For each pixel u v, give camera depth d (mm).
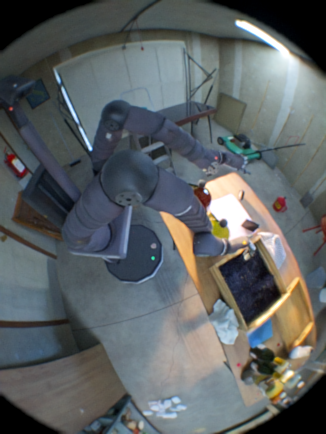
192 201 296
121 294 1441
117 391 746
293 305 520
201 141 2460
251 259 688
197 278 754
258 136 2057
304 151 1192
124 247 647
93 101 1878
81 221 313
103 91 1790
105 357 1052
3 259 807
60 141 2247
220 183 1028
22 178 1296
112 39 842
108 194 223
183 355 1043
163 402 690
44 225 1385
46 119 1710
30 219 1216
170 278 1461
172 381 882
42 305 1065
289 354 332
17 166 1146
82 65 1160
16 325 596
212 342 1064
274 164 1870
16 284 853
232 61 1216
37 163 2143
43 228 1422
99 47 928
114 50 1082
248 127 2171
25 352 493
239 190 977
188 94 2278
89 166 2526
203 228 433
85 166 2553
